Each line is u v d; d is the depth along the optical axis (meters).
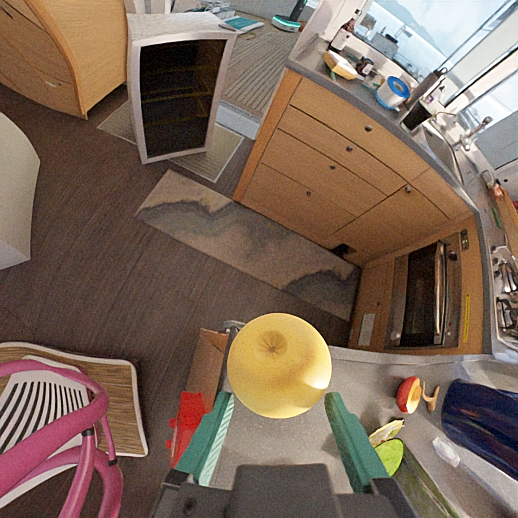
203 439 0.101
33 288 0.884
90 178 1.207
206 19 0.780
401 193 0.894
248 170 1.160
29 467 0.212
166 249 1.212
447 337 0.675
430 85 0.648
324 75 0.623
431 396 0.349
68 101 1.117
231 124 1.685
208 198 1.391
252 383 0.134
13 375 0.539
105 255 1.097
